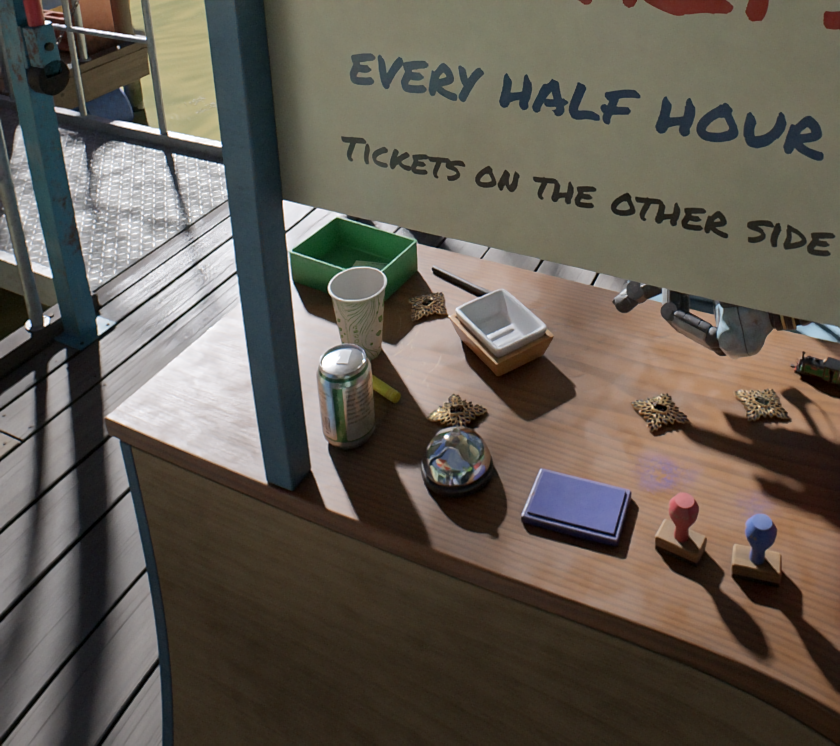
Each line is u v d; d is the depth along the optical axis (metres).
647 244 0.726
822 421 1.044
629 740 0.837
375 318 1.150
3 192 2.307
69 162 3.584
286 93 0.845
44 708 1.534
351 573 0.944
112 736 1.483
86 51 4.663
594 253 0.750
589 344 1.196
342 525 0.924
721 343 1.032
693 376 1.131
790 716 0.747
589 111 0.714
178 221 3.119
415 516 0.921
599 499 0.924
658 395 1.098
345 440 1.002
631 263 0.738
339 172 0.845
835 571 0.839
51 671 1.578
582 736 0.863
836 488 0.941
